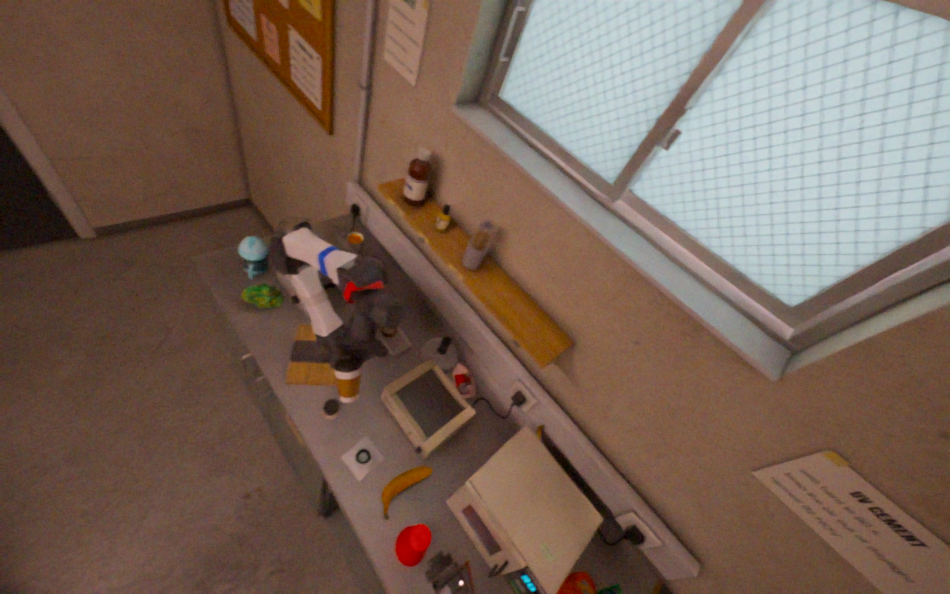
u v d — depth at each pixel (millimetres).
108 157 2002
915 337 585
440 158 1139
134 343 1933
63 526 1514
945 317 561
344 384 956
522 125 1008
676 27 722
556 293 1008
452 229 1161
